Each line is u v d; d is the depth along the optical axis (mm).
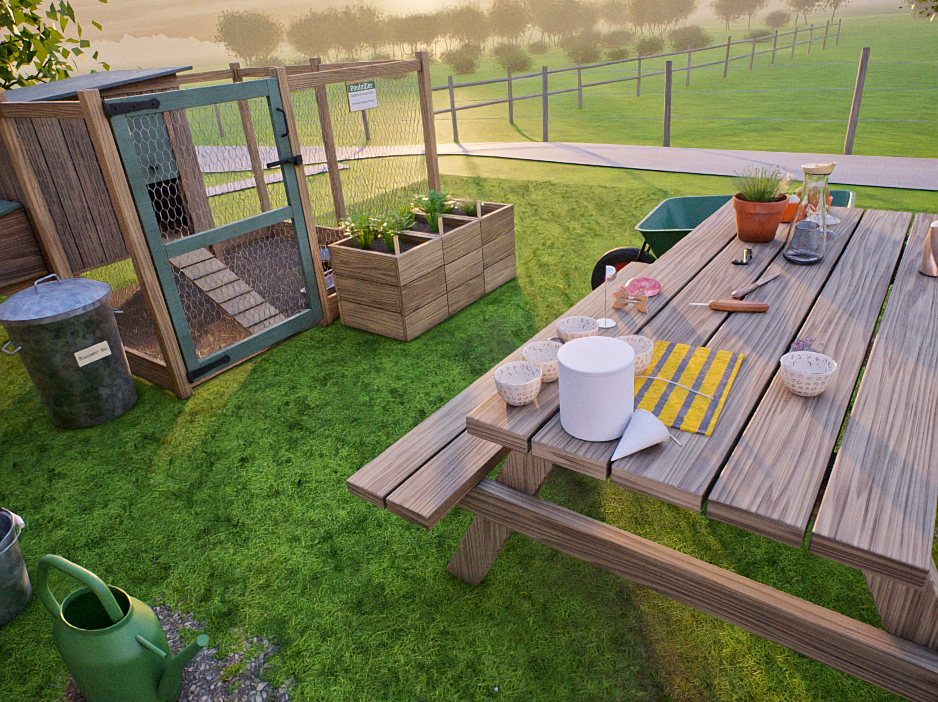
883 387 1155
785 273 1675
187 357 2813
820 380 1110
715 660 1516
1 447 2597
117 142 2390
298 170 3087
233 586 1836
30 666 1630
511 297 3629
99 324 2594
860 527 854
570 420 1076
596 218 4932
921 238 1837
